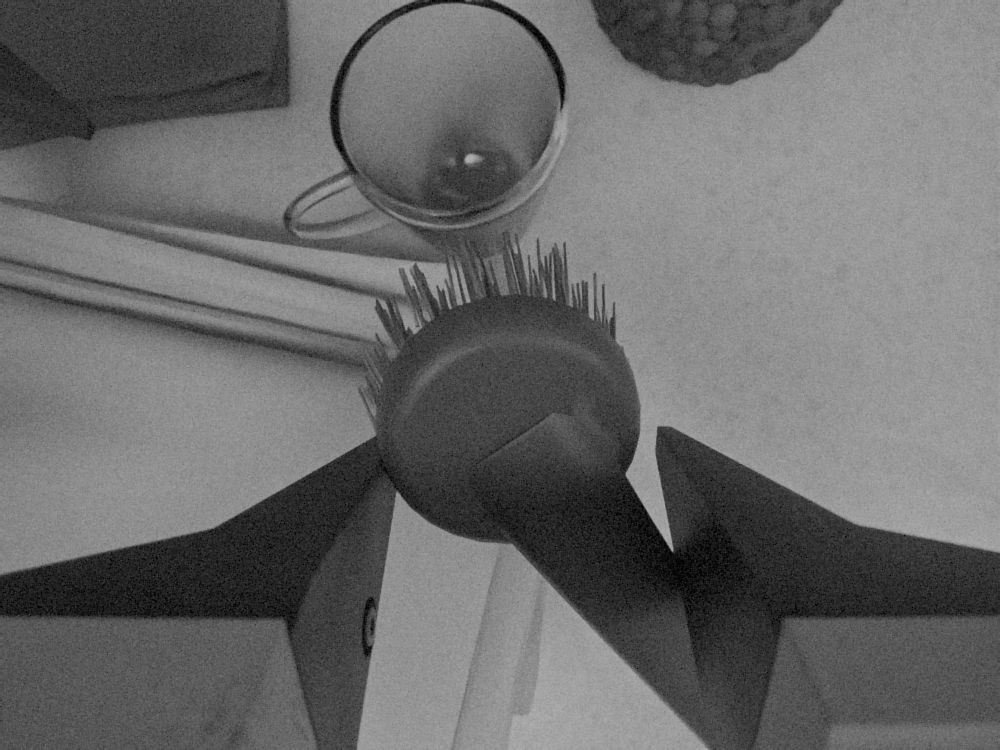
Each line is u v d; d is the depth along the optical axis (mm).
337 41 263
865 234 240
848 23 250
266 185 258
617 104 252
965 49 246
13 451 179
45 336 176
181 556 80
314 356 193
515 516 104
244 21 254
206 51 253
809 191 243
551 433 101
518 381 98
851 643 62
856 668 59
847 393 234
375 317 197
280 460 172
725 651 83
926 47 247
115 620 67
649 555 106
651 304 242
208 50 253
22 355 176
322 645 78
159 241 199
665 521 232
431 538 171
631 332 241
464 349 96
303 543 83
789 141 246
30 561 174
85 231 194
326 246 253
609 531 104
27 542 176
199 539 85
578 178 250
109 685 60
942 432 230
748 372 237
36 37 261
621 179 249
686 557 104
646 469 235
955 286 236
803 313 238
